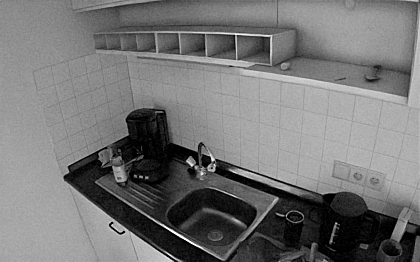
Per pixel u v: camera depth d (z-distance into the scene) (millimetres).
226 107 1383
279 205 1245
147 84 1695
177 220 1338
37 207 1447
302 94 1112
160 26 1377
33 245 1452
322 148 1141
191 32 1056
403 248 924
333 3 884
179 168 1575
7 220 1304
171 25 1375
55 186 1524
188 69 1444
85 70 1525
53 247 1567
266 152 1333
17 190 1334
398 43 798
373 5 803
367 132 994
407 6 734
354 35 883
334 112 1053
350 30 885
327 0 893
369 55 875
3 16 1094
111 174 1547
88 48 1514
